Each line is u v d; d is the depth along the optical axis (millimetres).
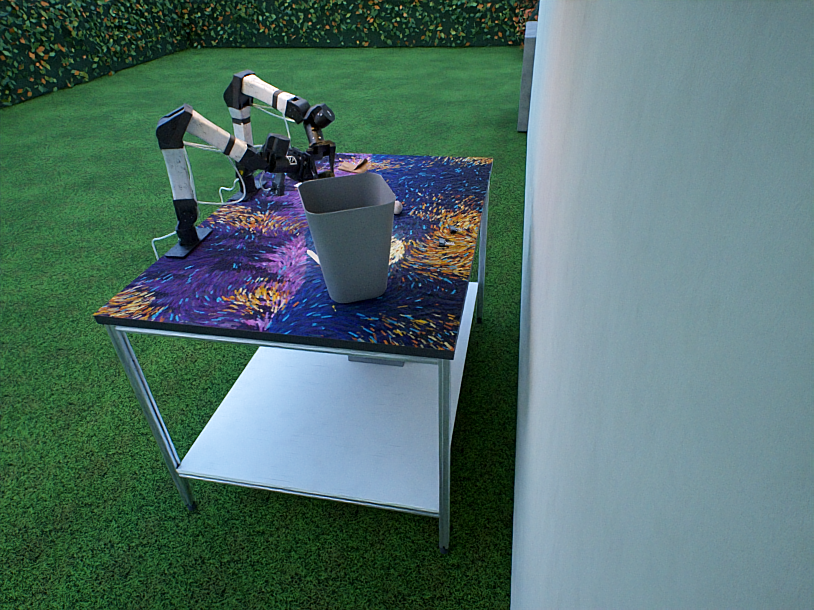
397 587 1721
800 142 173
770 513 173
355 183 1471
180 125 1560
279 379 2208
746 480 191
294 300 1494
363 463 1835
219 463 1860
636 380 351
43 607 1719
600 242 534
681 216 286
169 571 1797
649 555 296
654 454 300
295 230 1861
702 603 221
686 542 243
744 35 225
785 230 178
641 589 306
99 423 2372
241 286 1566
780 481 169
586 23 834
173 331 1459
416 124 6029
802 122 173
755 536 182
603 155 560
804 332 162
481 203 1991
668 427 280
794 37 183
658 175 339
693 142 277
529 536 1124
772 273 184
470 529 1878
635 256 382
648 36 401
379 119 6255
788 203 177
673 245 296
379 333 1353
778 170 186
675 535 258
